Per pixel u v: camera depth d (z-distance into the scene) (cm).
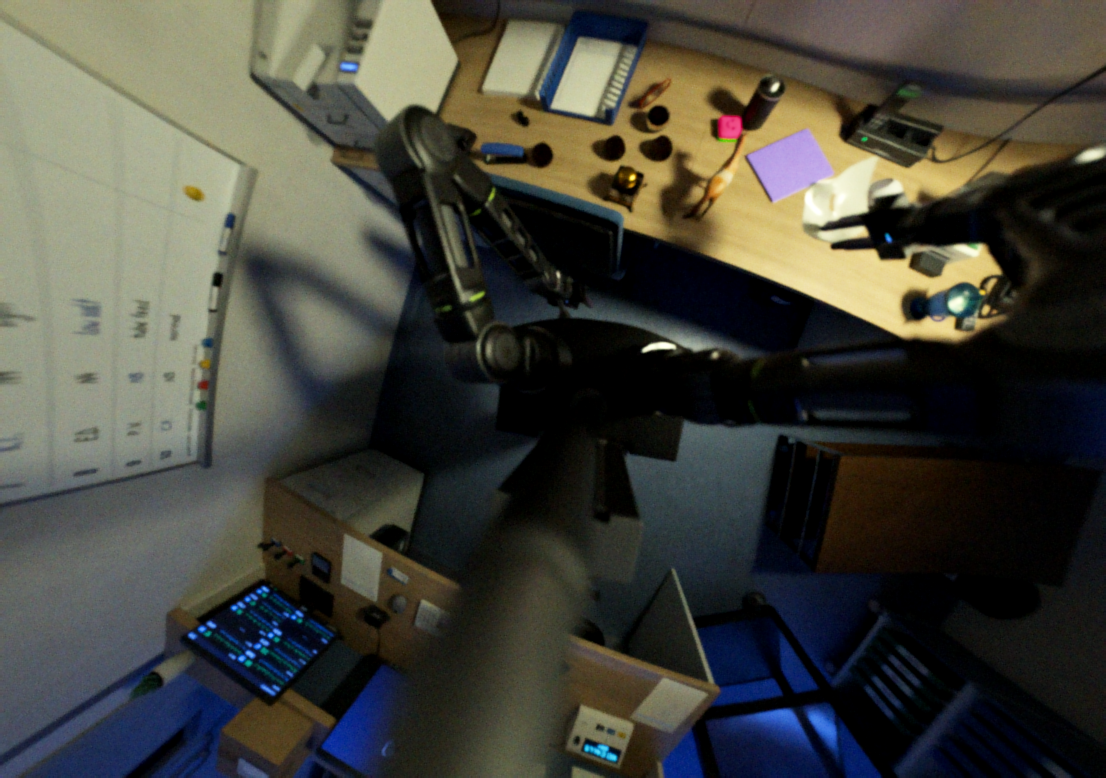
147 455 66.7
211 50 54.4
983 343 15.3
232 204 66.8
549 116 77.3
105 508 63.0
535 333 52.1
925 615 140.7
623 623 172.0
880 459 100.6
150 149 51.4
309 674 96.4
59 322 49.5
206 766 128.3
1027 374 13.1
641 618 169.9
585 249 75.7
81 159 46.6
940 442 132.8
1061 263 16.6
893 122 59.1
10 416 49.4
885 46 51.6
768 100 58.6
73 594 64.0
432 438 177.0
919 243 33.0
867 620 148.6
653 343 58.1
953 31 47.9
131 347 58.1
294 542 110.6
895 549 102.7
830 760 93.9
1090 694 99.5
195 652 76.0
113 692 81.1
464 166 35.8
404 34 58.3
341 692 95.7
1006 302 60.6
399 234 136.8
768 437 147.9
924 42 49.7
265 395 100.0
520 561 8.3
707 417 38.5
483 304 40.0
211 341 72.2
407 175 30.4
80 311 50.7
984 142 60.5
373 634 109.5
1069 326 12.8
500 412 64.5
